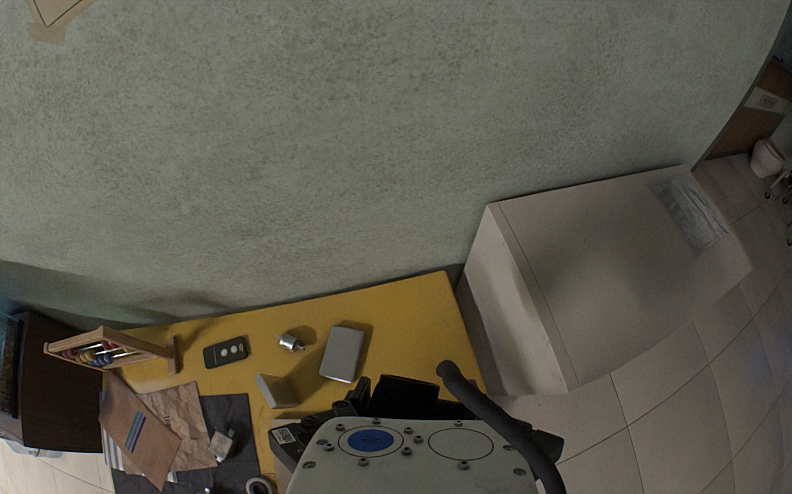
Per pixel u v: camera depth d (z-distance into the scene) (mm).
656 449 677
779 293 884
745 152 1612
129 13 123
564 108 322
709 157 1499
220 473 389
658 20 207
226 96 220
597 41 238
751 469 404
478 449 102
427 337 547
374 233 475
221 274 473
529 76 274
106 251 332
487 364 611
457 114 305
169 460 385
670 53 249
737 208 1271
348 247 494
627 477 645
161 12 136
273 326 567
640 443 711
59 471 514
